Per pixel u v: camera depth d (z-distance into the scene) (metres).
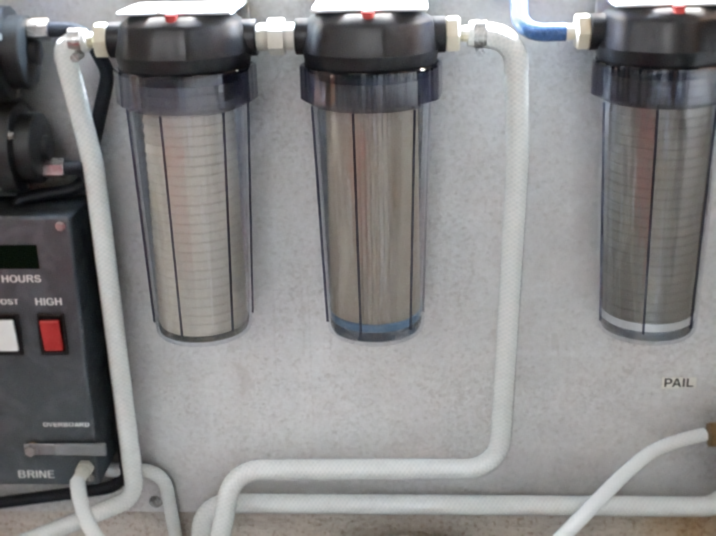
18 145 1.007
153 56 0.924
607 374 1.145
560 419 1.165
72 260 1.048
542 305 1.123
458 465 1.115
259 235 1.112
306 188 1.093
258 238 1.113
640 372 1.143
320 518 1.239
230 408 1.178
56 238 1.041
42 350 1.077
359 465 1.119
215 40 0.932
